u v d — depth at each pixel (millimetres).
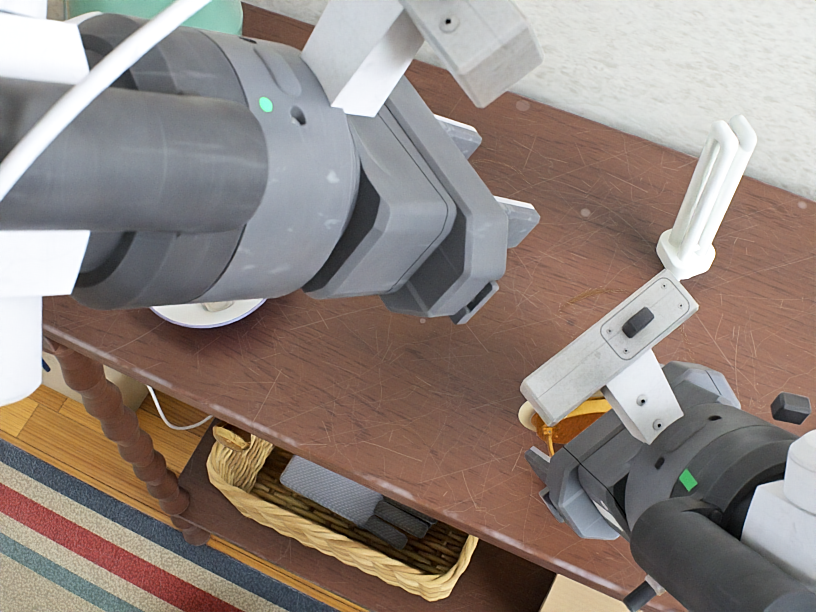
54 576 1388
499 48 262
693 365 545
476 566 1234
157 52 260
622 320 451
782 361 665
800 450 356
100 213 215
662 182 743
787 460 365
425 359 671
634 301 452
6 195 194
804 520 347
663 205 732
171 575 1388
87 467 1479
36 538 1417
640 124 785
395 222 325
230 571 1390
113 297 277
